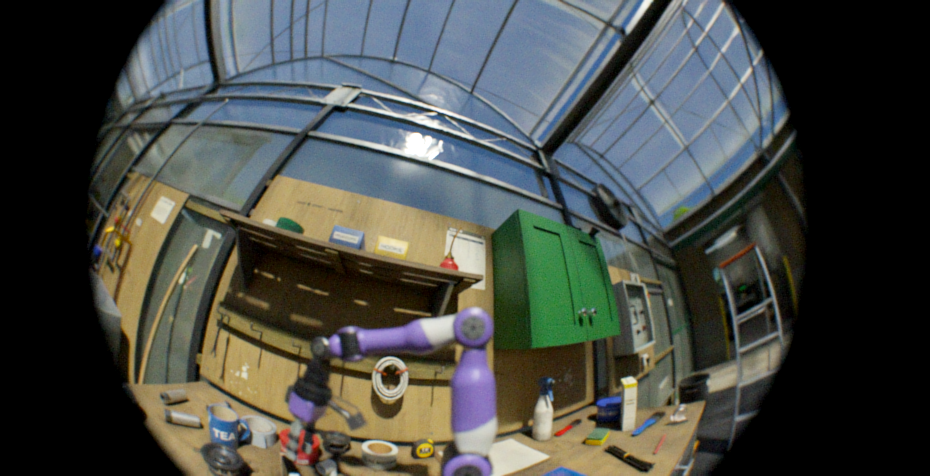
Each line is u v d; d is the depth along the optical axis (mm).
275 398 365
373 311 661
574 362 783
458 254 901
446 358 653
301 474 145
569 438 399
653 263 1826
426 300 749
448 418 528
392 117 1373
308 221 736
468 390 219
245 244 486
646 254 2006
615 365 836
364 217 839
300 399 184
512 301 706
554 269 737
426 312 724
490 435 181
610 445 246
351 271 674
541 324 583
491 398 217
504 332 691
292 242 515
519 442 452
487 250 966
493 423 195
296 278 612
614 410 431
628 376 813
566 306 663
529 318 590
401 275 647
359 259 562
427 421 504
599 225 1600
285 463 122
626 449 200
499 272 854
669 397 814
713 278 1572
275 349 458
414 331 272
